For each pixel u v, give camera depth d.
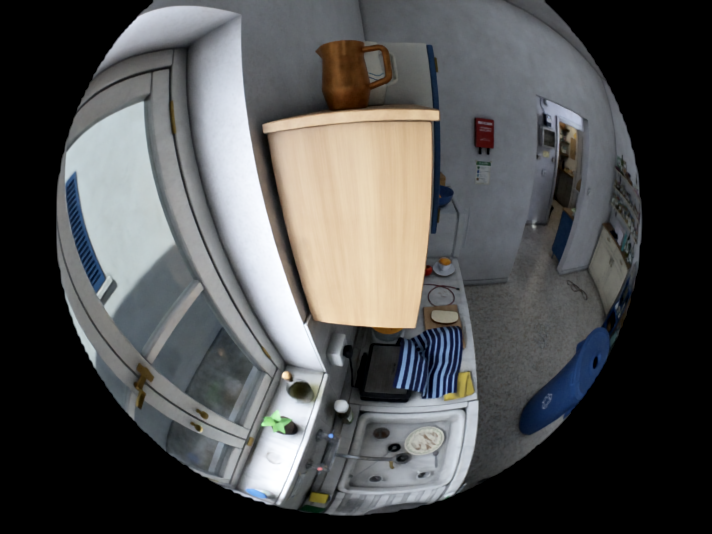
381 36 1.414
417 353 0.862
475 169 1.802
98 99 0.072
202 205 0.363
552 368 1.011
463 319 1.072
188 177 0.322
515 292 2.098
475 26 1.128
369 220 0.365
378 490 0.282
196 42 0.225
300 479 0.268
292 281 0.451
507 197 1.836
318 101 0.568
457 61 1.382
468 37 1.222
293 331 0.518
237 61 0.246
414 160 0.307
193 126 0.308
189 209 0.334
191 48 0.231
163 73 0.204
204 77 0.262
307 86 0.489
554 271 2.143
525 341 1.490
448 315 1.081
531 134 1.482
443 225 1.454
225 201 0.368
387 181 0.330
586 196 1.479
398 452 0.570
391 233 0.369
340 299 0.466
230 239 0.409
